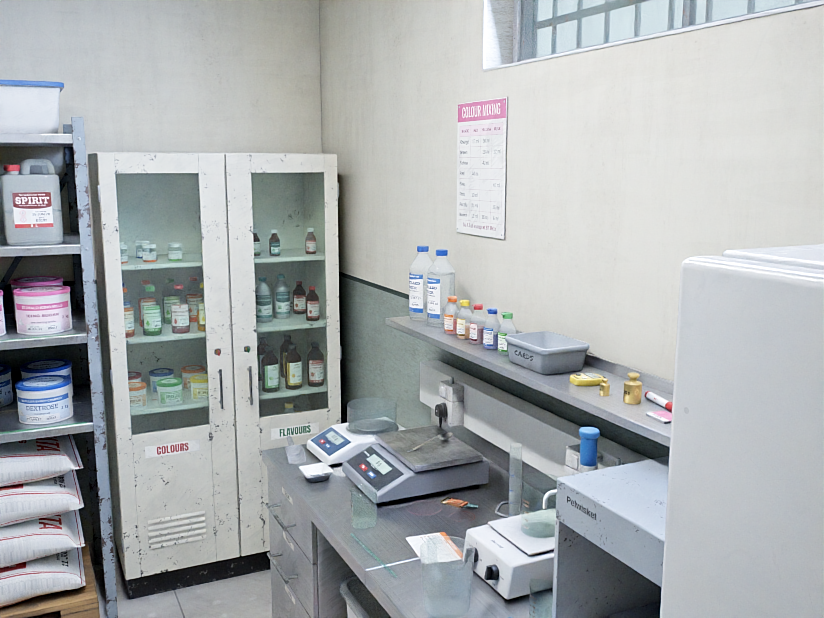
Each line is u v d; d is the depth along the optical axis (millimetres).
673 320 1853
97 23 3387
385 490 2238
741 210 1655
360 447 2562
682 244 1810
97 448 3063
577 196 2138
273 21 3695
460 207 2695
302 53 3775
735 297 819
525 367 2076
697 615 902
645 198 1906
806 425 755
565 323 2228
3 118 2845
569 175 2162
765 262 860
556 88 2184
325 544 2328
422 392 2877
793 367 763
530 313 2380
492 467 2542
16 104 2852
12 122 2861
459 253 2741
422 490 2284
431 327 2601
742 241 1658
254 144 3747
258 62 3695
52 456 3075
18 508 3031
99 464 3076
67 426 3009
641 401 1789
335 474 2484
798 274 756
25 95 2857
